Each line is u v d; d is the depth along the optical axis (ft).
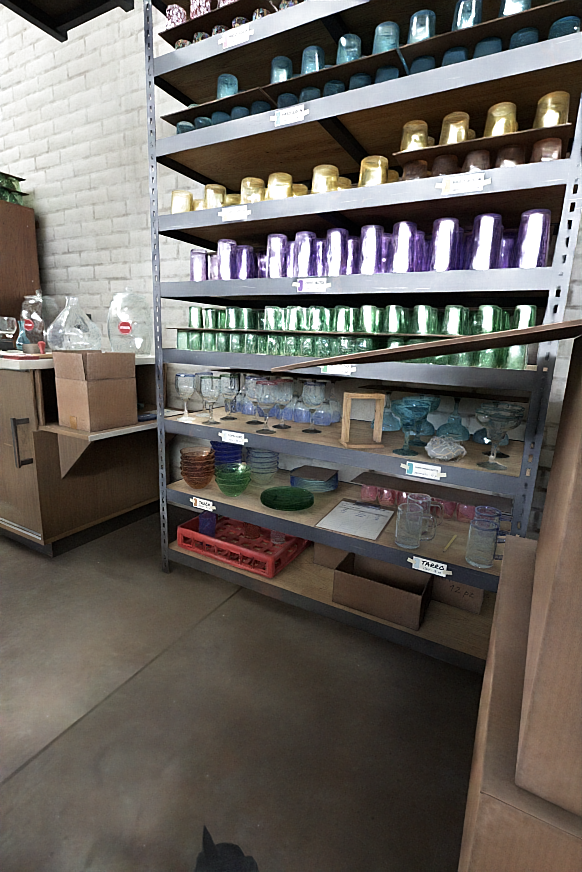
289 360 4.701
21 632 4.962
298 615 5.454
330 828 3.087
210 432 5.435
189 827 3.061
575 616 1.390
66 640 4.861
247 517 5.386
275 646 4.890
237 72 4.962
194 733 3.784
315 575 5.660
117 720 3.883
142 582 6.048
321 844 2.987
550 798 1.532
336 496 5.966
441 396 5.848
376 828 3.098
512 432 5.492
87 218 8.541
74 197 8.626
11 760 3.488
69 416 5.927
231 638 4.993
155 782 3.359
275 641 4.970
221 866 2.063
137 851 2.907
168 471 8.362
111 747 3.629
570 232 3.303
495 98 3.836
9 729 3.757
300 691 4.278
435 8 3.907
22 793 3.243
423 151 3.772
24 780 3.337
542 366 3.549
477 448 4.849
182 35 4.828
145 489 7.903
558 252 3.361
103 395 5.840
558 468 2.220
